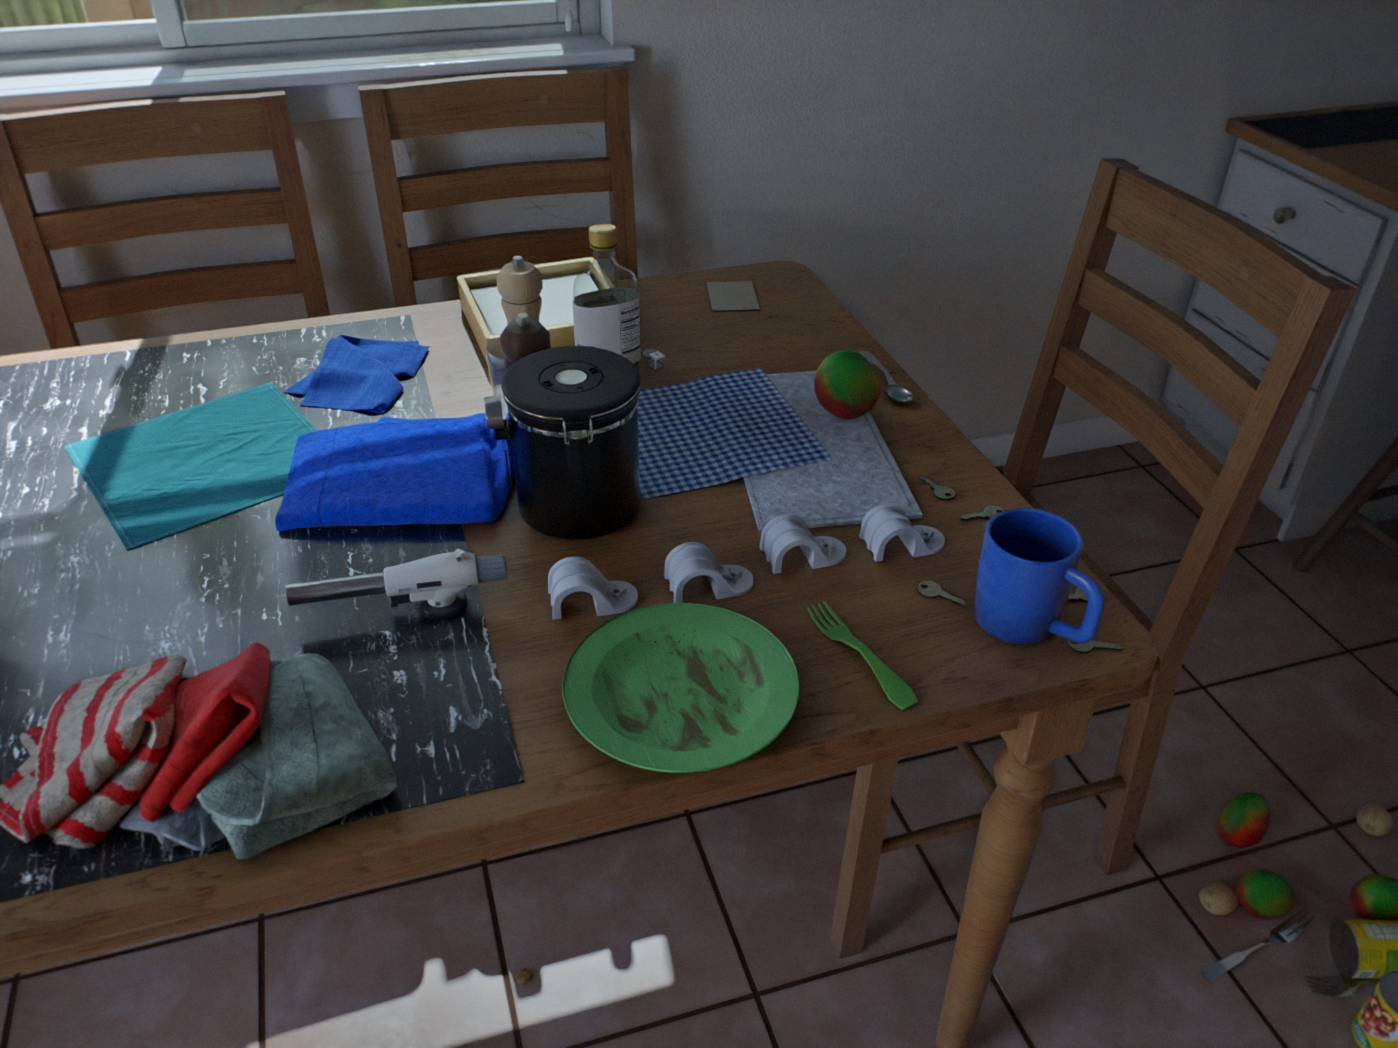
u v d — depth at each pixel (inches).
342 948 62.72
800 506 45.85
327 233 72.32
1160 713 58.58
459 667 38.43
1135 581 88.88
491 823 33.33
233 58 67.75
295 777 31.97
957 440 50.24
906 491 46.76
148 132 63.75
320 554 43.30
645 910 64.81
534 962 62.13
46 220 63.54
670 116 74.64
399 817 33.41
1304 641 83.48
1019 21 78.16
